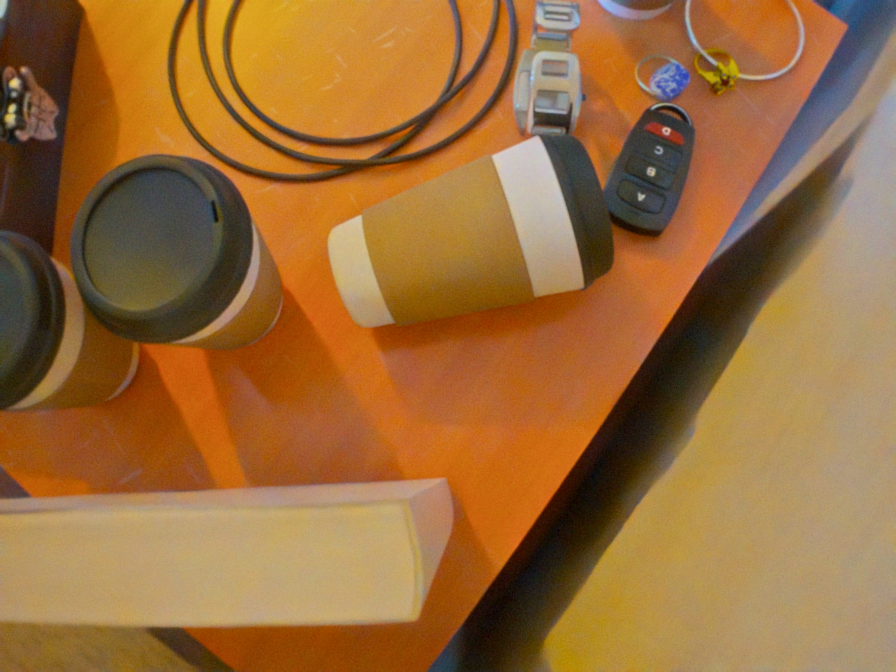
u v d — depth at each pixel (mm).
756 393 296
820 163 471
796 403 242
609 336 346
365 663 323
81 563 151
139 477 340
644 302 348
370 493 194
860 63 549
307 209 360
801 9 374
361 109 368
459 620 326
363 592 149
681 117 357
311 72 372
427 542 171
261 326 319
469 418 341
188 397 346
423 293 305
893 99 365
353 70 372
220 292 251
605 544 376
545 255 297
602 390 342
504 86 368
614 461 518
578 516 507
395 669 323
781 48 370
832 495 174
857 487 164
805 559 166
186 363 348
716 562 219
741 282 491
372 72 371
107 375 308
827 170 434
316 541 151
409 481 311
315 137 362
